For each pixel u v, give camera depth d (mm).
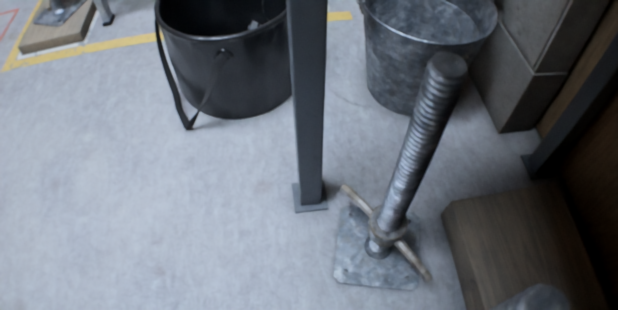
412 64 708
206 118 865
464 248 619
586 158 671
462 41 837
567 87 705
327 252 690
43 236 700
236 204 745
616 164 589
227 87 773
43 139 839
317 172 641
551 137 698
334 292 650
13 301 619
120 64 976
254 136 835
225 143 826
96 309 624
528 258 596
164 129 849
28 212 729
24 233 702
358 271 664
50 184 769
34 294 631
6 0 1237
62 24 1036
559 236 615
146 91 916
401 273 660
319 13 380
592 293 553
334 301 641
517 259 596
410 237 697
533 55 662
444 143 821
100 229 712
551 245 606
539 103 752
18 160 806
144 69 961
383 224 572
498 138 828
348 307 635
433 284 653
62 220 721
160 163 799
